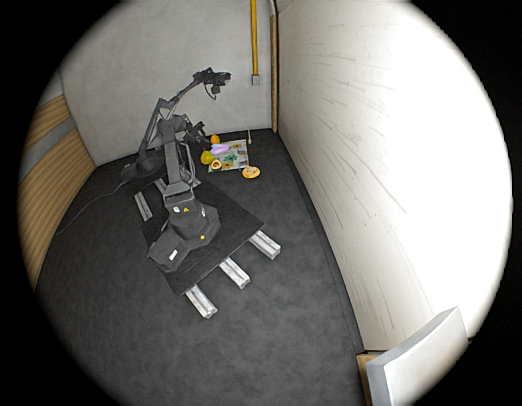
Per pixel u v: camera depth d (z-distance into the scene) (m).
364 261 0.365
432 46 0.079
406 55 0.131
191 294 0.429
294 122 0.781
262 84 1.001
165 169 0.860
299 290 0.474
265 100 1.093
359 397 0.211
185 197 0.494
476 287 0.077
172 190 0.483
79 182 0.899
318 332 0.380
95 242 0.572
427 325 0.102
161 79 0.822
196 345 0.354
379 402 0.057
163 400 0.203
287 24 0.512
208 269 0.480
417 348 0.074
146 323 0.377
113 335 0.315
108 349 0.270
